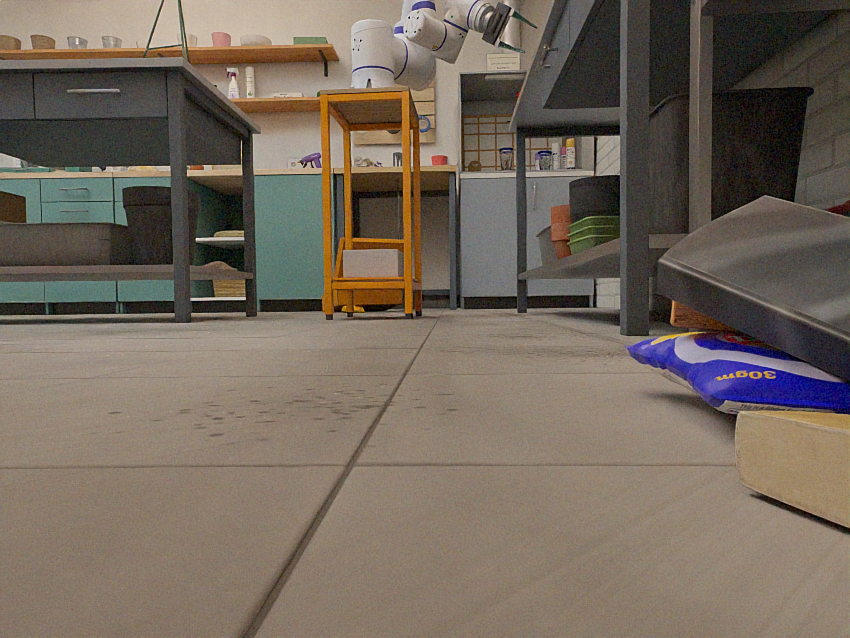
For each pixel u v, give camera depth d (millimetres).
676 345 382
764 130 1062
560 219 2045
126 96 2019
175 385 513
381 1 4390
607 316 2110
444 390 462
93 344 1040
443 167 3693
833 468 181
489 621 132
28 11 4493
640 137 1047
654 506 203
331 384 504
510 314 2547
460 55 4379
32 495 225
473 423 338
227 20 4437
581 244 1472
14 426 352
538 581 150
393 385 494
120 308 3822
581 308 3600
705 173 973
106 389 496
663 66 1629
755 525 186
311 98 4181
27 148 2411
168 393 468
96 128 2140
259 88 4443
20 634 131
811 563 160
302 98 4183
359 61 2176
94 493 226
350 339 1075
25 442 311
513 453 272
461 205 3769
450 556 165
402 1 4384
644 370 569
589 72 1660
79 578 157
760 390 293
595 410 373
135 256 2216
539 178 3745
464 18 2129
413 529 185
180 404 417
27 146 2381
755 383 295
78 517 201
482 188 3760
